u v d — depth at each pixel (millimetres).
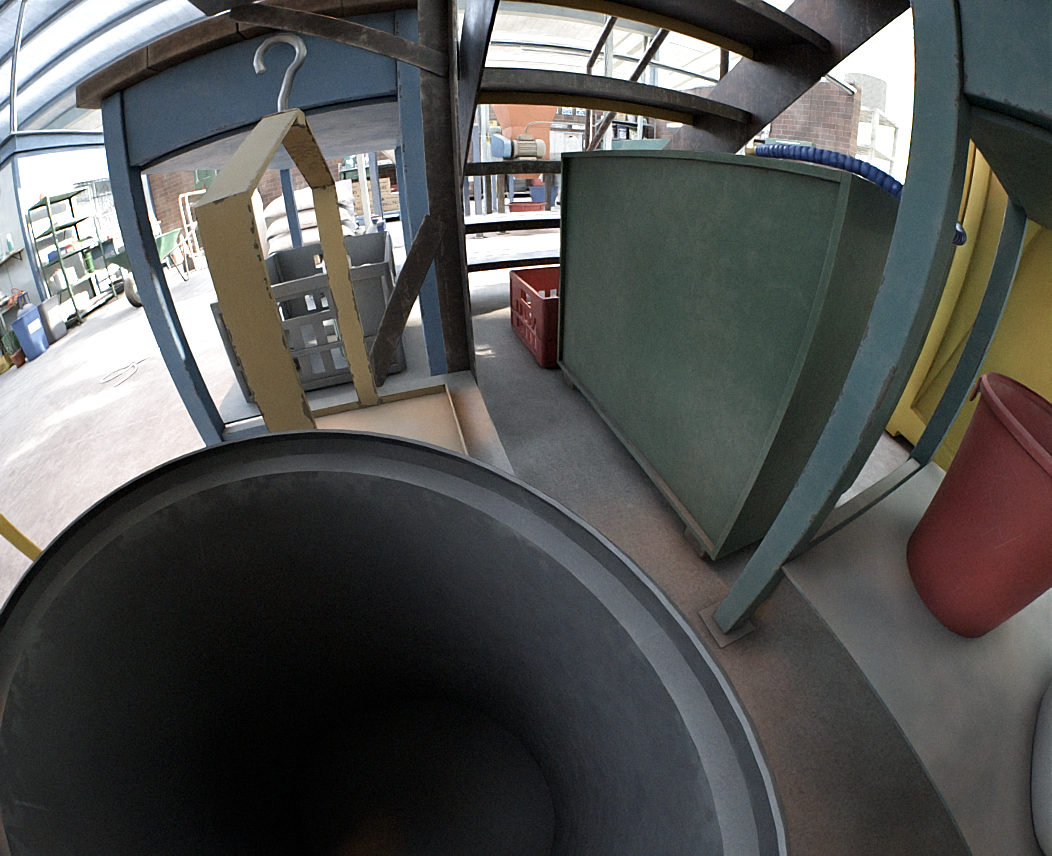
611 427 850
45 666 52
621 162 585
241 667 145
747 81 672
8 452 818
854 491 718
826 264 295
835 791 277
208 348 1446
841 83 2582
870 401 254
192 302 2251
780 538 381
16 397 1319
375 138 813
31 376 1612
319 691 188
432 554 138
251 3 202
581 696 112
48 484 700
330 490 131
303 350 642
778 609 526
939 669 231
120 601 94
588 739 114
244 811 113
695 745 59
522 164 884
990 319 325
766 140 3969
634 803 80
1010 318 448
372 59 357
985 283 491
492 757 199
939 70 92
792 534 362
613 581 91
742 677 447
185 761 98
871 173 227
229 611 137
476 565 129
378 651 191
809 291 335
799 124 3684
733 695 56
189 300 2328
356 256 959
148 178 4184
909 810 202
